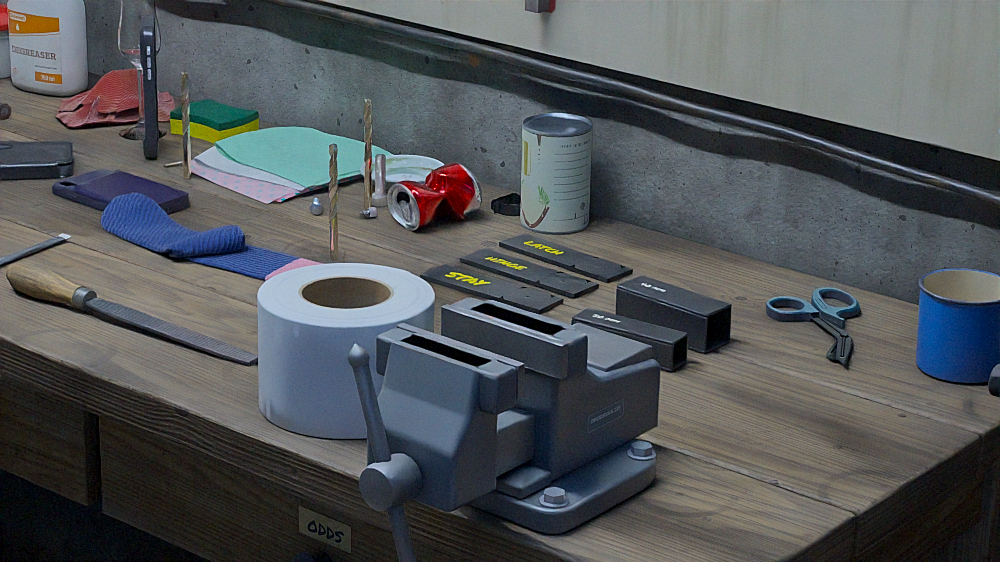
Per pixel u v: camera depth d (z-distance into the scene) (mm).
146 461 2237
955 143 2290
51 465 2334
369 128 2586
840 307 2372
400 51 2747
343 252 2490
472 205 2574
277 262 2442
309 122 2873
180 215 2588
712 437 2078
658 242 2537
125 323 2295
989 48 2239
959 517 2219
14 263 2440
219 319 2309
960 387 2191
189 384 2161
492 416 1848
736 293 2402
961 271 2242
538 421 1924
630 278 2436
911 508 2021
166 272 2429
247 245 2487
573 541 1888
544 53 2586
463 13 2644
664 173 2550
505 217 2602
